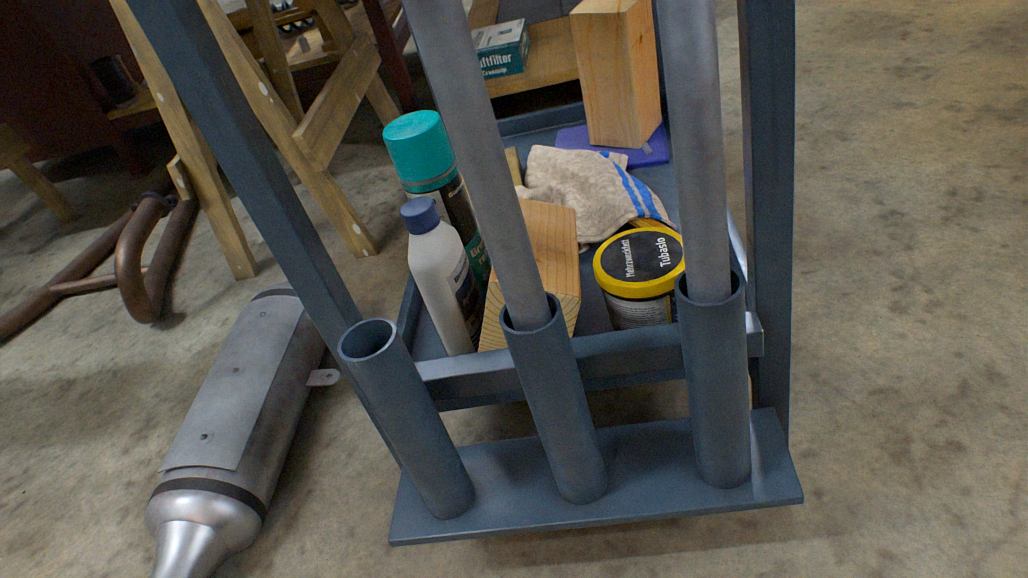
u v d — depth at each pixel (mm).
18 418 1119
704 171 390
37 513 932
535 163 970
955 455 672
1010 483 639
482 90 371
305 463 882
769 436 608
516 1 1864
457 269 648
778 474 577
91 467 978
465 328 676
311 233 544
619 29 883
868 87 1278
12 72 1725
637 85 937
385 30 1589
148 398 1073
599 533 705
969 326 790
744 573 636
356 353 530
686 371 513
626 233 702
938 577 591
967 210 946
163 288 1302
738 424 527
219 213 1189
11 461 1035
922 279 867
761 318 563
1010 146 1035
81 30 1769
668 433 637
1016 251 864
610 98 960
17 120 1811
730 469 561
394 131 675
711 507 570
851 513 654
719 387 496
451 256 637
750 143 463
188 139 1096
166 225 1484
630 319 669
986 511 624
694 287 453
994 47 1280
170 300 1297
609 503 596
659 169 949
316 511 817
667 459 616
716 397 504
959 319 802
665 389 831
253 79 1026
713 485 582
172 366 1125
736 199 1101
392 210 1358
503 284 455
